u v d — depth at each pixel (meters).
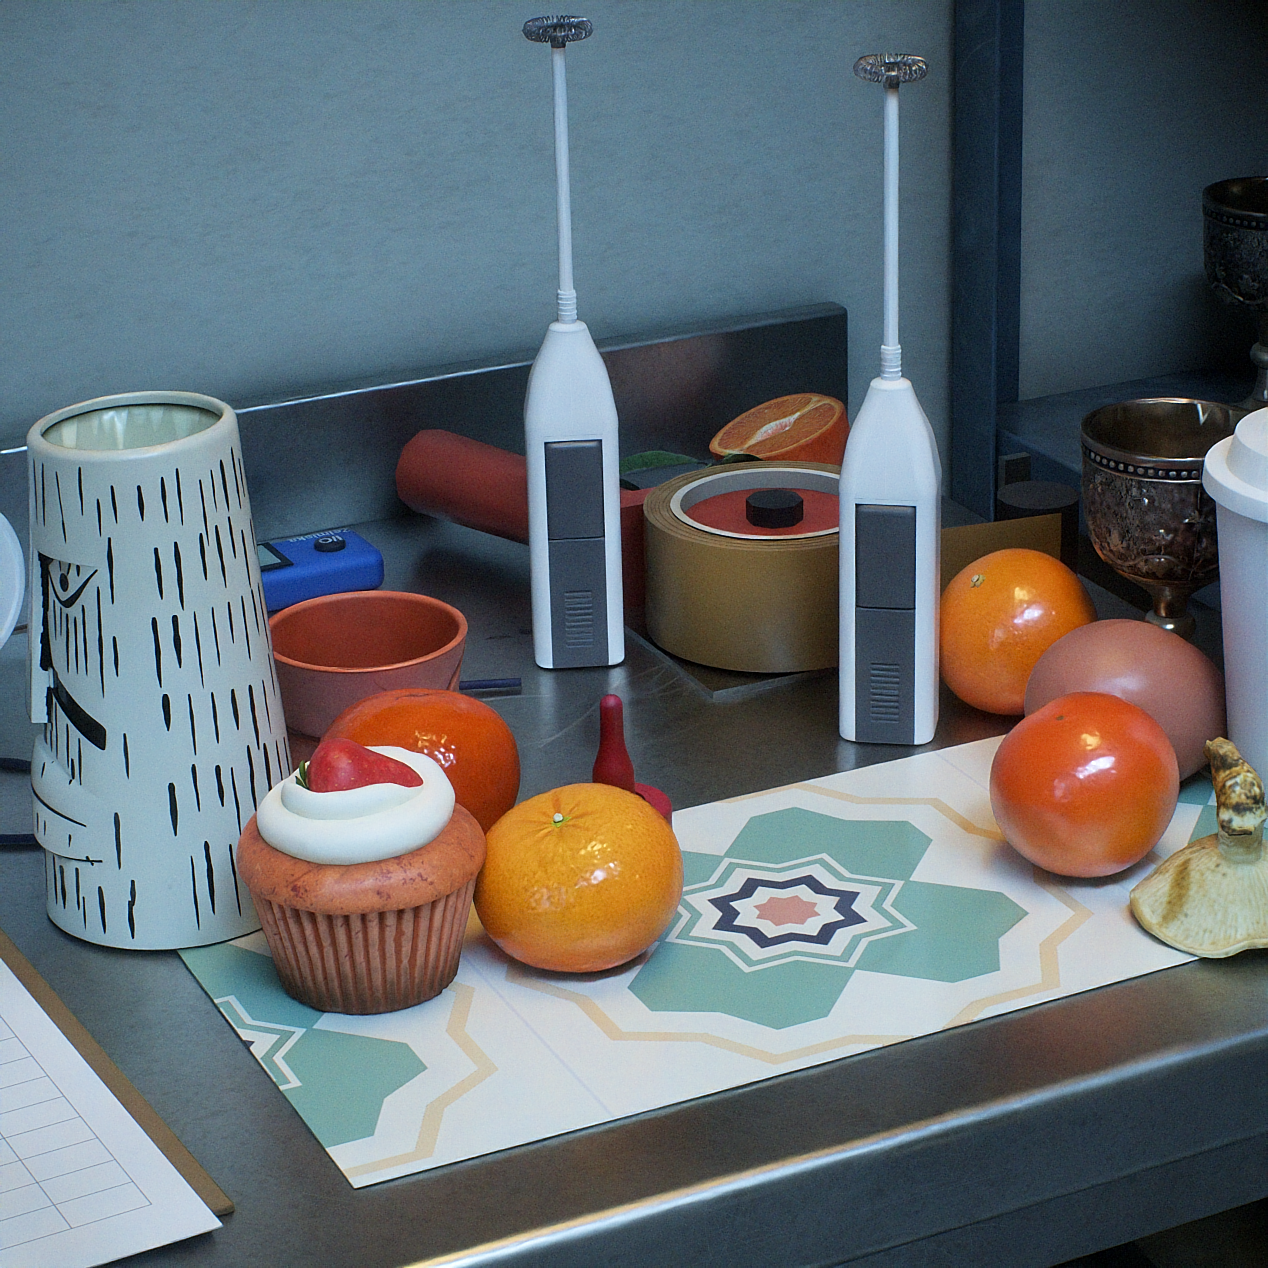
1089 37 1.461
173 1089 0.924
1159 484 1.081
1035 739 1.011
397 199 1.337
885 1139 0.893
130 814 0.987
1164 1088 0.930
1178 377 1.522
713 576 1.179
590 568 1.191
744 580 1.174
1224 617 1.052
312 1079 0.925
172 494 0.959
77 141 1.267
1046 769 1.004
